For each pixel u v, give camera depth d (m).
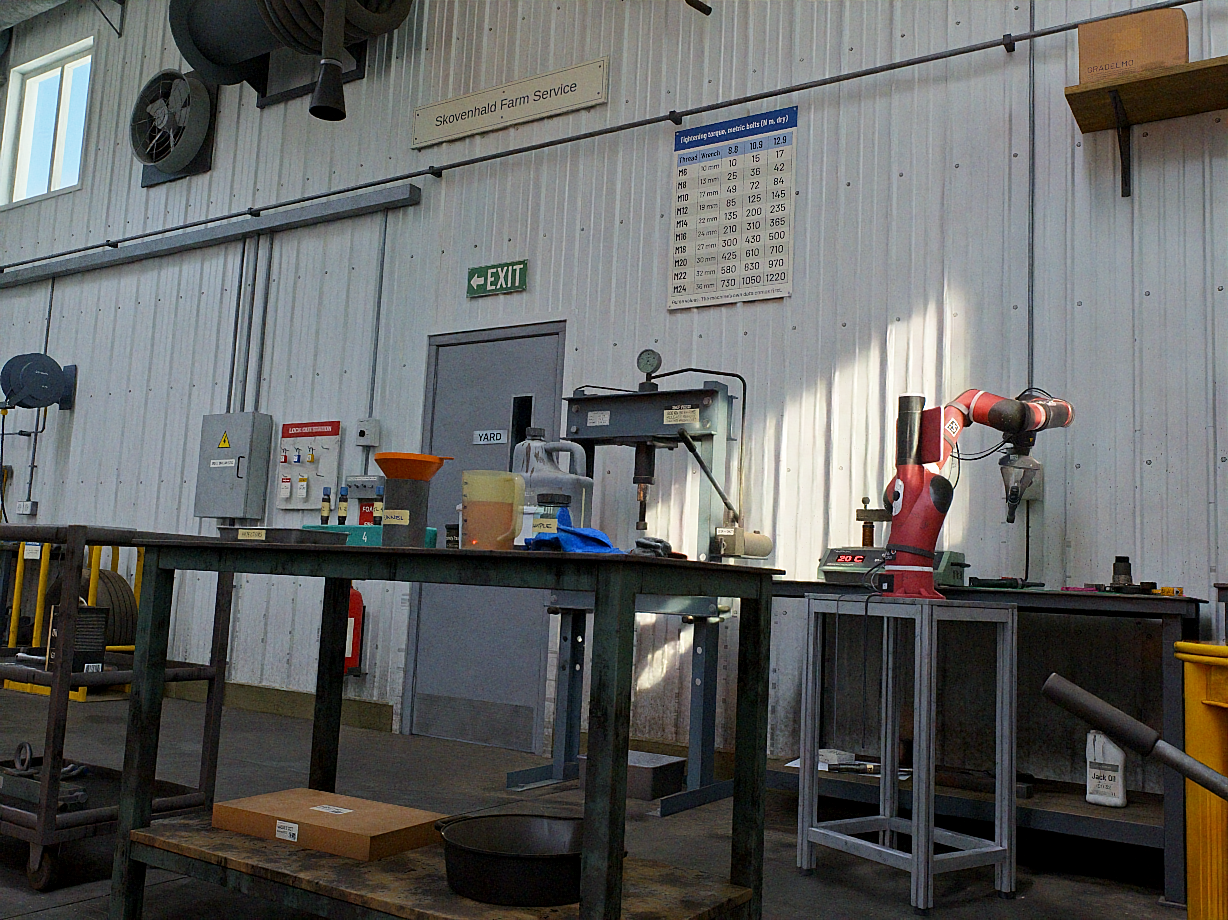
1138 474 3.786
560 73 5.441
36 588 7.519
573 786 4.310
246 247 6.680
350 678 5.768
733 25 4.952
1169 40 3.620
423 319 5.798
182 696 6.475
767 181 4.734
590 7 5.425
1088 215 4.003
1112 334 3.903
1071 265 3.999
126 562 6.985
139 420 7.100
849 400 4.425
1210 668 2.182
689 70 5.054
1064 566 3.898
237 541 2.305
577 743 4.497
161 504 6.859
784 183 4.687
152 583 2.346
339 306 6.178
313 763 2.753
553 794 4.126
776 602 4.469
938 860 2.809
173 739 4.979
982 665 4.008
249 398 6.514
